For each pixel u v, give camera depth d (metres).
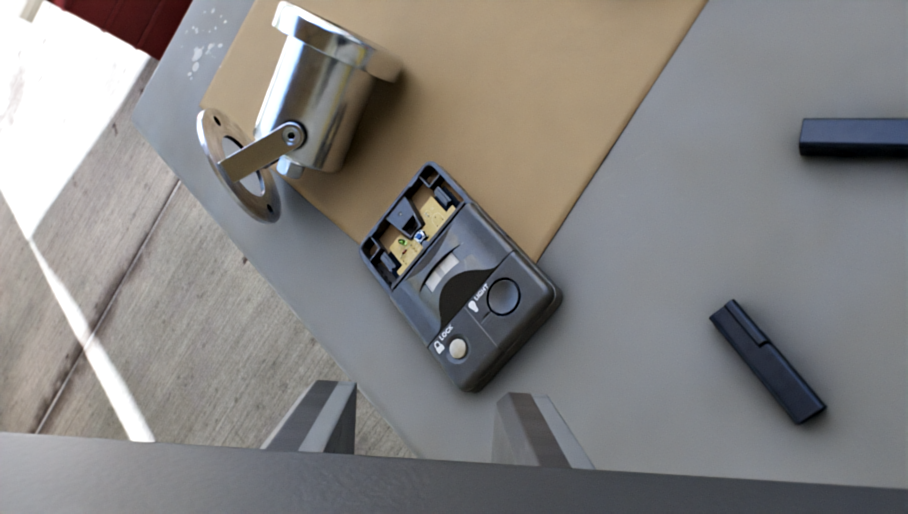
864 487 0.052
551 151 0.363
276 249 0.474
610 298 0.328
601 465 0.314
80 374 1.955
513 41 0.393
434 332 0.363
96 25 1.800
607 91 0.352
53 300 2.135
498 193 0.377
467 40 0.412
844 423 0.263
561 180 0.356
